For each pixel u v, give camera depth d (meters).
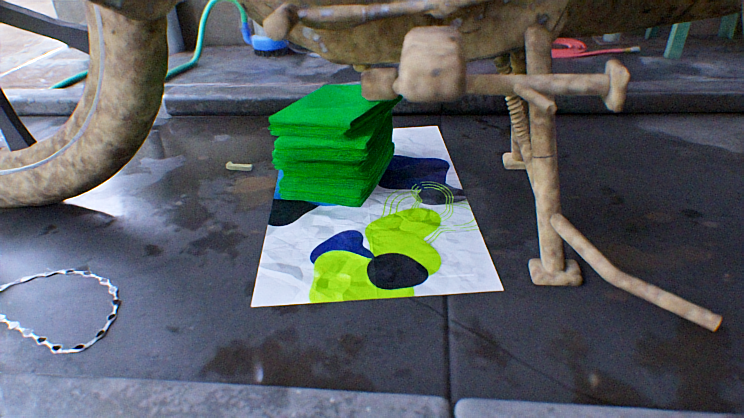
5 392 0.436
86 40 0.643
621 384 0.465
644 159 0.818
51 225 0.741
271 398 0.417
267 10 0.559
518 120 0.669
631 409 0.394
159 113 1.097
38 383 0.442
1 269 0.658
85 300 0.599
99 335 0.547
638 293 0.505
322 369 0.496
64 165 0.714
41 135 1.026
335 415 0.401
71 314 0.580
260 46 2.187
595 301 0.556
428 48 0.381
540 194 0.565
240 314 0.566
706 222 0.667
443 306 0.561
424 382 0.478
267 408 0.409
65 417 0.412
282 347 0.523
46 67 2.260
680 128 0.908
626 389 0.461
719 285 0.567
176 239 0.695
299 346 0.523
